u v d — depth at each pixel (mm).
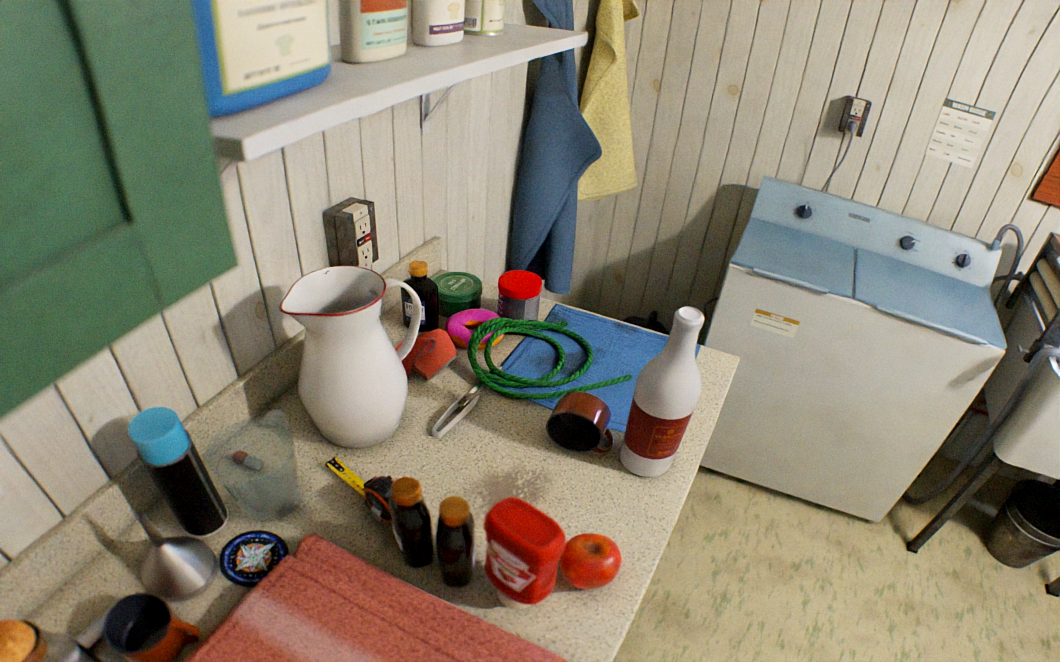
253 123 469
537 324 1108
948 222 1672
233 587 668
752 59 1655
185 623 577
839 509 1877
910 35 1414
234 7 430
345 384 782
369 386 796
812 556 1781
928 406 1523
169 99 303
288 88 526
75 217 285
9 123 235
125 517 704
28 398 283
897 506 1949
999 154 1484
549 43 839
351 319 729
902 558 1769
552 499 823
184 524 702
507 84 1272
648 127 1930
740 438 1880
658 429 789
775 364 1668
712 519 1893
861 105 1556
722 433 1900
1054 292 1338
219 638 582
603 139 1728
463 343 1056
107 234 304
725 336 1686
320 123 506
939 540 1825
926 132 1551
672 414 767
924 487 2023
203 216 362
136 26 264
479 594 698
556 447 901
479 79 1163
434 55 713
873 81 1537
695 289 2224
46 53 237
